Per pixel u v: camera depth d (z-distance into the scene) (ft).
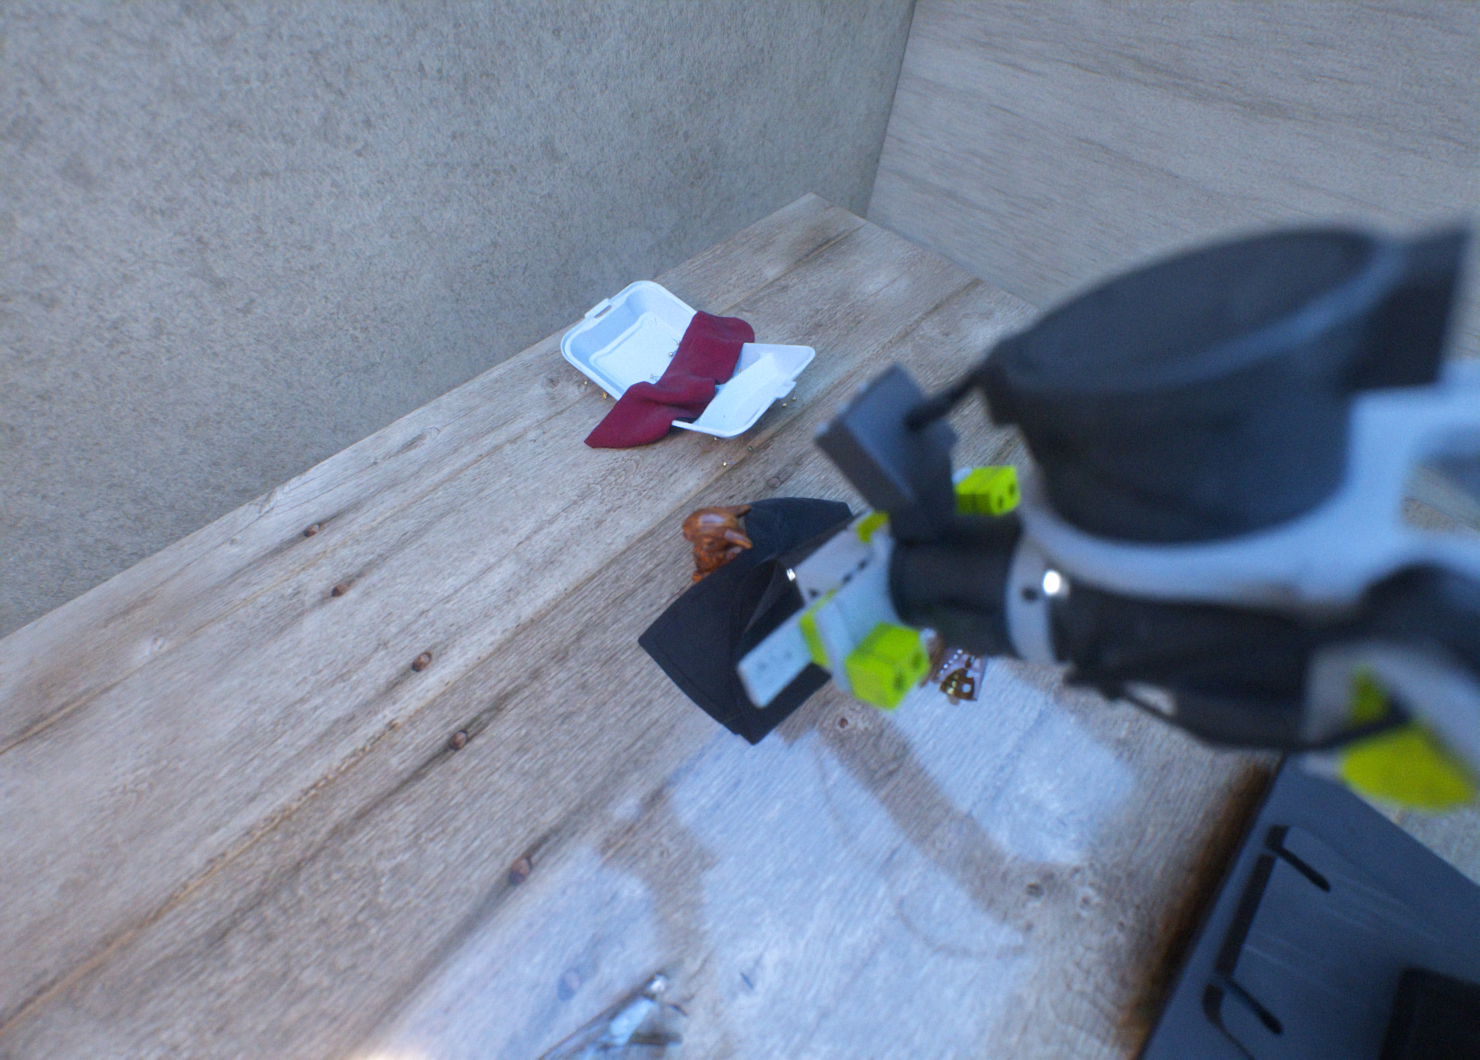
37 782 1.107
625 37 1.649
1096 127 2.174
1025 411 0.366
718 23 1.827
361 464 1.548
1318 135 1.741
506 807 1.056
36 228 1.103
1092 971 0.896
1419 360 0.248
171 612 1.309
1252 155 1.884
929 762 1.077
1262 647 0.285
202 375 1.475
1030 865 0.979
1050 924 0.932
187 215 1.244
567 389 1.690
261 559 1.383
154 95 1.094
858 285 1.936
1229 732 0.401
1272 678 0.371
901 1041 0.857
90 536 1.549
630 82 1.753
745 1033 0.868
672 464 1.513
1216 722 0.402
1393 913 0.835
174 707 1.183
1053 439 0.373
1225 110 1.867
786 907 0.956
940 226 2.981
